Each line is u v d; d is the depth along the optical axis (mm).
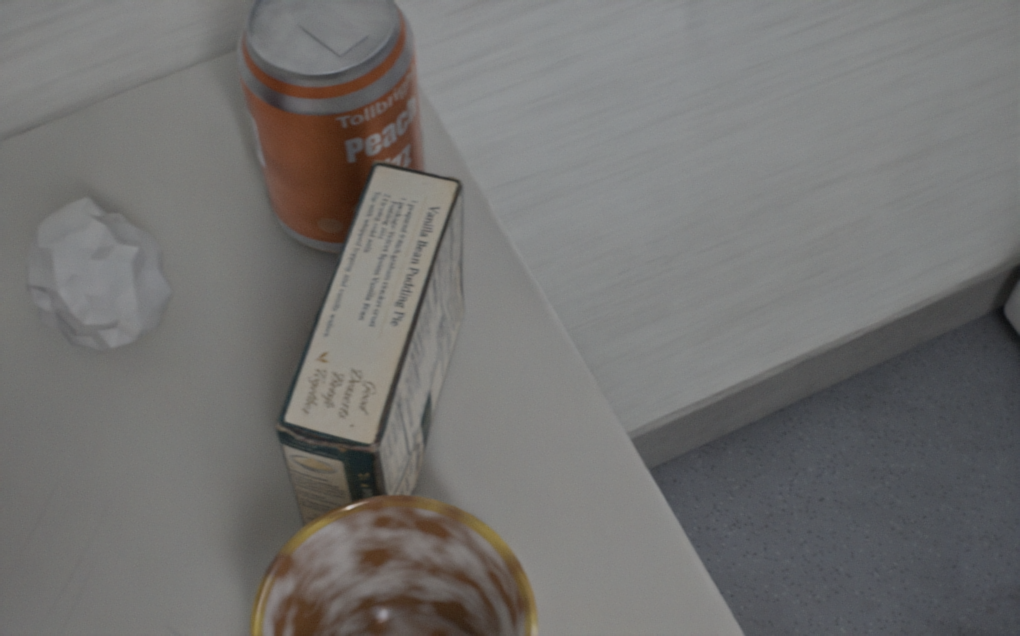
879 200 1121
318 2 500
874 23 896
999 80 1044
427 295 474
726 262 1086
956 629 1285
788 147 981
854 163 1047
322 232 556
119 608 507
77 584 510
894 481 1356
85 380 551
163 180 599
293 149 511
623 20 775
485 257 583
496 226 590
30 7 571
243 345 560
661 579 518
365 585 473
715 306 1142
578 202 914
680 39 815
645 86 839
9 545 517
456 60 739
